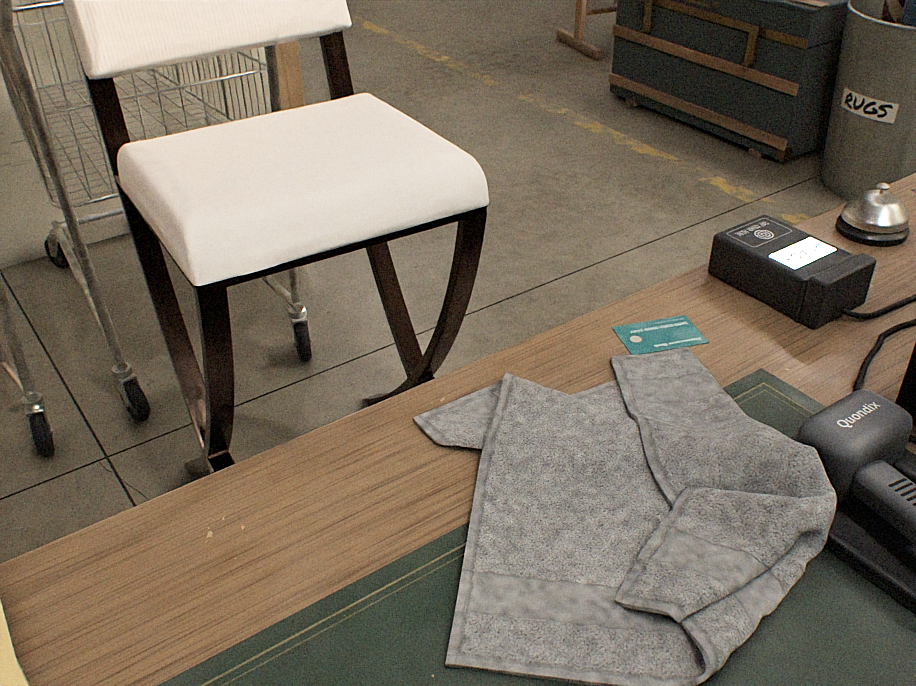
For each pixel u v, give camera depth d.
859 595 0.675
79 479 1.887
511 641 0.640
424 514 0.748
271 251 1.241
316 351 2.254
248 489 0.774
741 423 0.782
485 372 0.907
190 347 1.627
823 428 0.722
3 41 1.692
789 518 0.682
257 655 0.637
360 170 1.318
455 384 0.891
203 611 0.670
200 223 1.212
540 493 0.760
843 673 0.620
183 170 1.331
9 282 2.544
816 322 0.954
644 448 0.776
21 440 1.990
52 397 2.114
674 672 0.618
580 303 2.421
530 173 3.099
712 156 3.198
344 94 1.702
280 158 1.352
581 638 0.641
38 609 0.673
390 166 1.331
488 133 3.394
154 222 1.314
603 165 3.146
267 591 0.684
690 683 0.605
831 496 0.698
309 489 0.773
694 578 0.660
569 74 3.927
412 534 0.730
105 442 1.982
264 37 1.555
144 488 1.863
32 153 1.983
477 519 0.737
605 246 2.674
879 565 0.678
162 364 2.216
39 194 2.572
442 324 1.581
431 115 3.551
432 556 0.710
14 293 2.496
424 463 0.798
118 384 2.000
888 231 1.098
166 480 1.881
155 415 2.056
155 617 0.666
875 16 2.890
